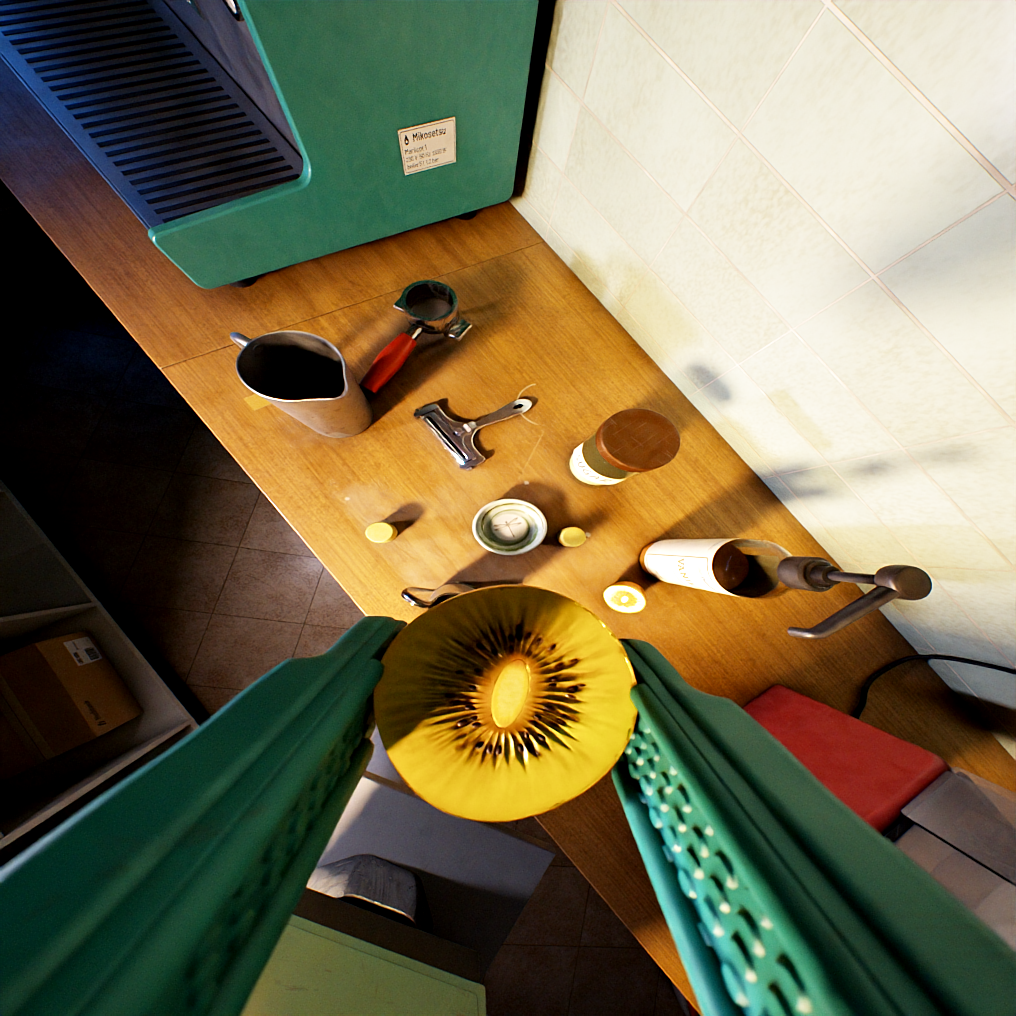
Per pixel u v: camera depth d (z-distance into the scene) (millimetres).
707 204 313
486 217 485
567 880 1166
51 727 863
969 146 197
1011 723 426
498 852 391
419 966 297
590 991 1125
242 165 350
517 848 394
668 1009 1145
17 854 883
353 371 426
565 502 434
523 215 491
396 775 526
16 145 416
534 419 446
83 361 1227
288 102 274
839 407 340
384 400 425
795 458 414
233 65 342
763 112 249
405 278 454
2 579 1006
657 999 1146
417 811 387
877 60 201
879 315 273
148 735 992
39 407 1186
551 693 60
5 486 1055
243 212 329
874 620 464
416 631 62
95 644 1003
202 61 363
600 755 57
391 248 458
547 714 59
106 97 343
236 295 422
